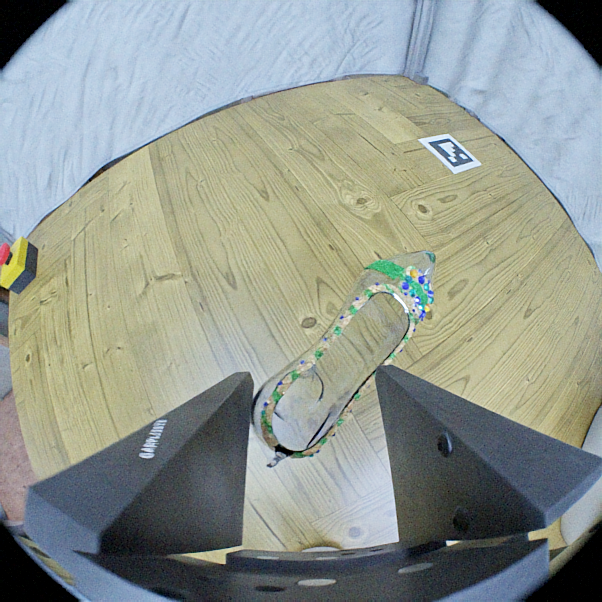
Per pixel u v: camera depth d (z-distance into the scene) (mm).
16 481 610
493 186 319
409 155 335
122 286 268
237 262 274
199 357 239
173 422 54
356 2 264
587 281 258
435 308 252
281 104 392
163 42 220
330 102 392
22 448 734
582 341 224
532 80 217
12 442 730
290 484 196
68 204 334
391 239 281
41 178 265
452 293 257
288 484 196
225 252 279
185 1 170
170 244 286
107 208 318
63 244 300
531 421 198
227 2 206
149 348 242
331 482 196
